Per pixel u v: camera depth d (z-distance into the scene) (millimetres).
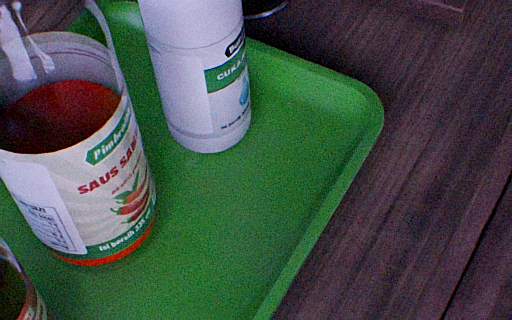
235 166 416
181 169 415
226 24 344
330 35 465
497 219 1266
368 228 400
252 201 405
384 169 418
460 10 454
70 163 302
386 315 377
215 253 390
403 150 424
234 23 349
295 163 416
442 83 446
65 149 294
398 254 393
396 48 459
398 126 432
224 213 402
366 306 379
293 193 407
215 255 390
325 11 474
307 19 471
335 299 381
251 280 383
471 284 1211
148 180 359
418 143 426
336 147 421
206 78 364
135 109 435
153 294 380
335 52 458
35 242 395
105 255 365
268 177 412
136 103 437
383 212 405
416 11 467
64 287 383
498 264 1227
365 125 416
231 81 375
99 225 343
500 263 1228
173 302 378
